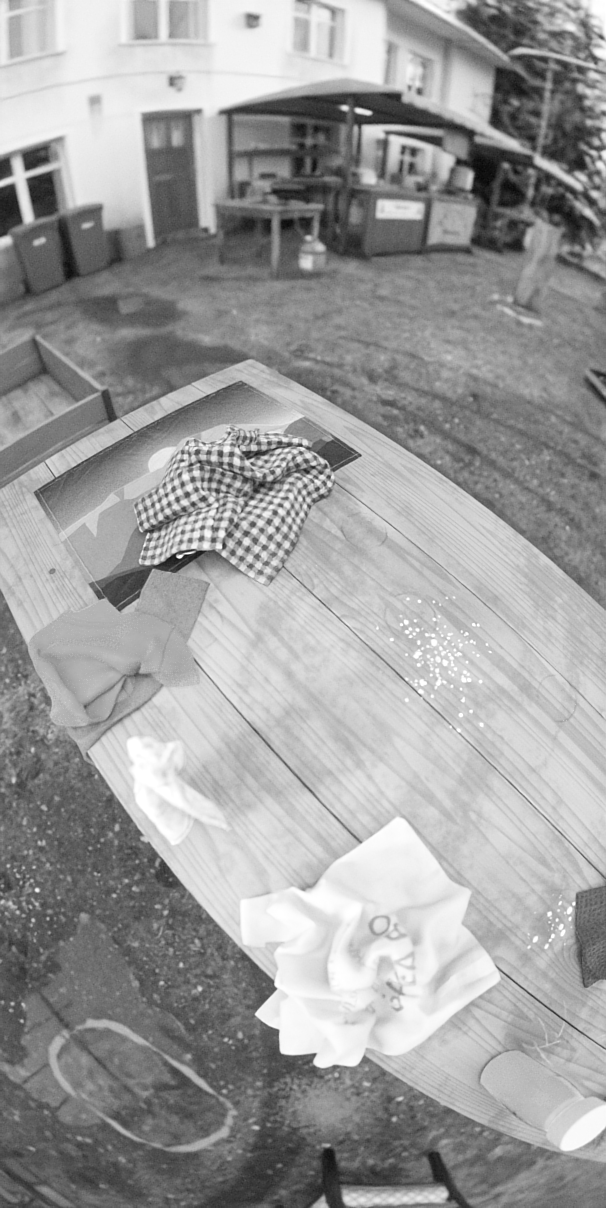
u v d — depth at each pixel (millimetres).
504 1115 182
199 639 534
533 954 319
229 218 4410
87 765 1144
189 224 4380
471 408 2107
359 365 2291
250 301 2858
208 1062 682
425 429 1969
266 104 2785
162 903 949
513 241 6356
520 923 344
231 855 402
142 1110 547
